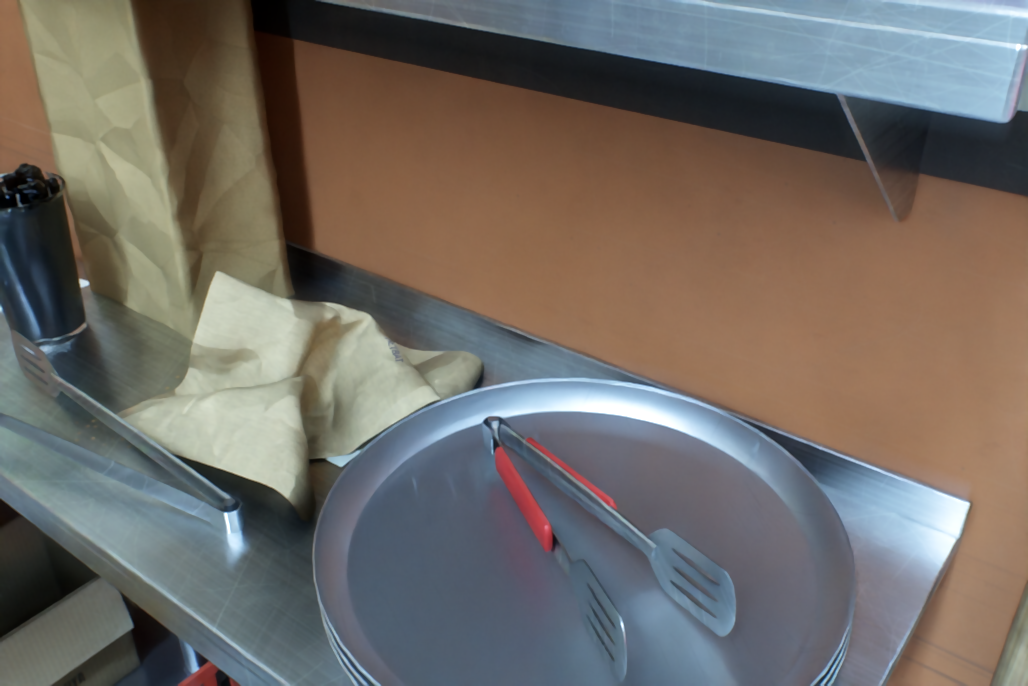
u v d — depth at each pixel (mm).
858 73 345
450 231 834
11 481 706
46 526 697
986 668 680
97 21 772
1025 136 519
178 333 885
